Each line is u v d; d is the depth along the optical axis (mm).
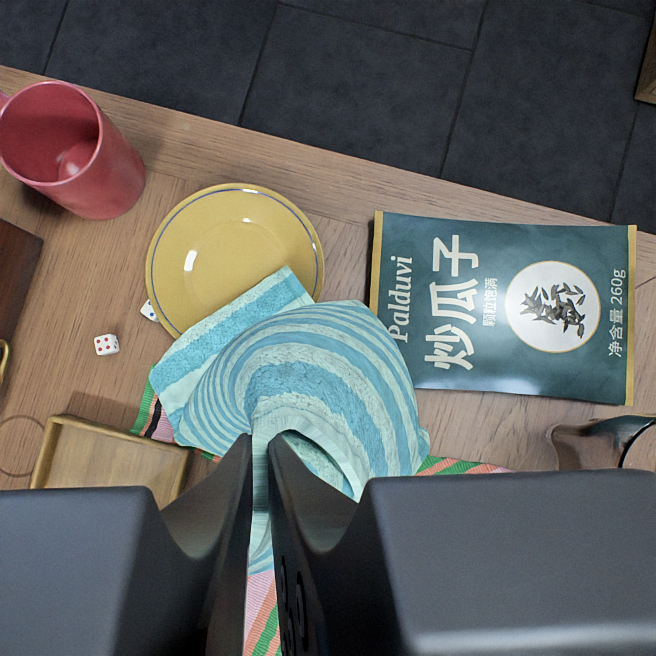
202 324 480
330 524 79
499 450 494
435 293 469
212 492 95
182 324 493
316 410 170
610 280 474
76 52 1349
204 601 60
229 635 82
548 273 466
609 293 473
